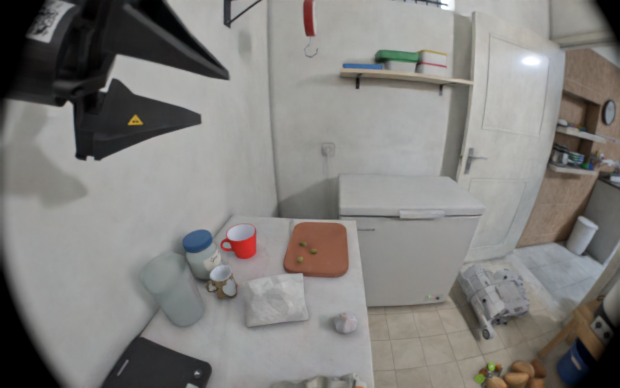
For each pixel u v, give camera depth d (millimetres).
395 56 1007
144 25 55
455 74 1170
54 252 179
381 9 1058
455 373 784
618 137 1045
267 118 1325
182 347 327
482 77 1031
